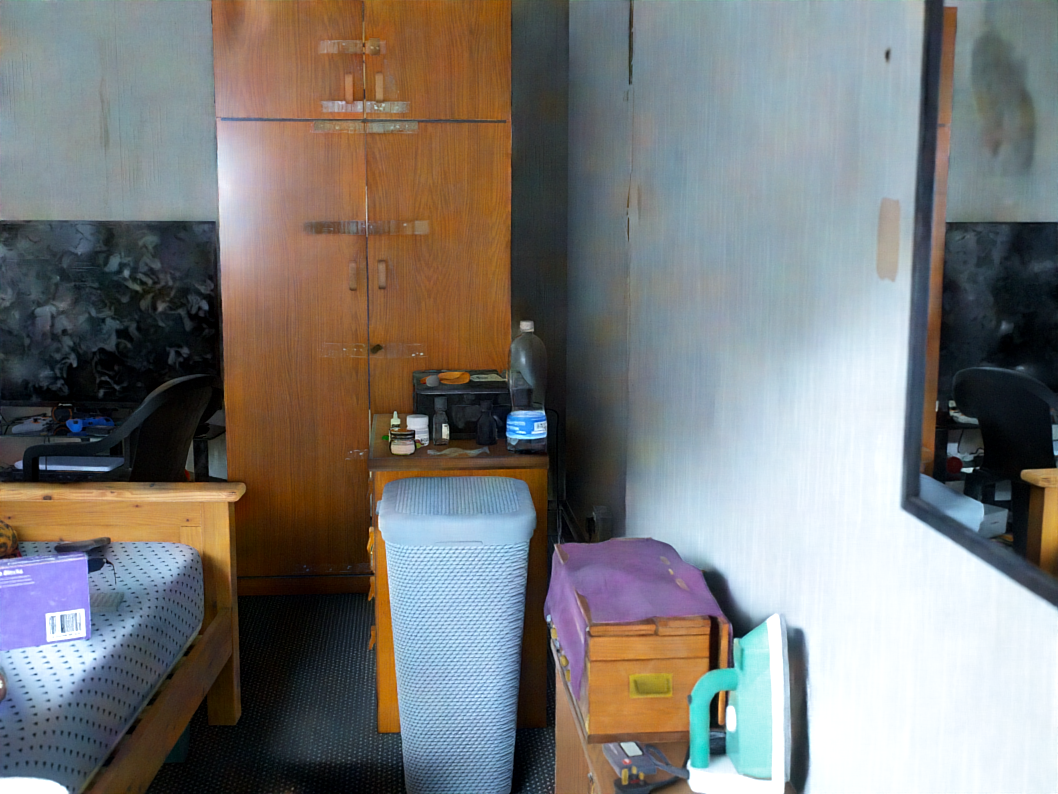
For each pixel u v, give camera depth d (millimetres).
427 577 2804
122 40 4790
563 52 4940
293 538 4384
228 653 3269
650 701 2202
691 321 2873
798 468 2099
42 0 4744
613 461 3981
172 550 3163
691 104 2849
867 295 1777
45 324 4539
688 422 2915
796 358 2102
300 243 4236
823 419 1970
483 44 4191
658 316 3247
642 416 3483
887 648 1717
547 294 5076
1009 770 1371
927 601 1583
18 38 4757
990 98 1370
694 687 2045
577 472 4825
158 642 2786
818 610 2004
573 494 4950
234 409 4300
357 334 4298
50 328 4540
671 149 3067
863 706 1810
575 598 2347
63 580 2504
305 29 4135
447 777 2909
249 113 4159
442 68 4191
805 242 2049
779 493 2208
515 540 2802
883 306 1718
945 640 1531
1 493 3221
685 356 2938
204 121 4860
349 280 4246
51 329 4541
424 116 4209
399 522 2774
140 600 2785
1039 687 1304
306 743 3241
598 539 4024
